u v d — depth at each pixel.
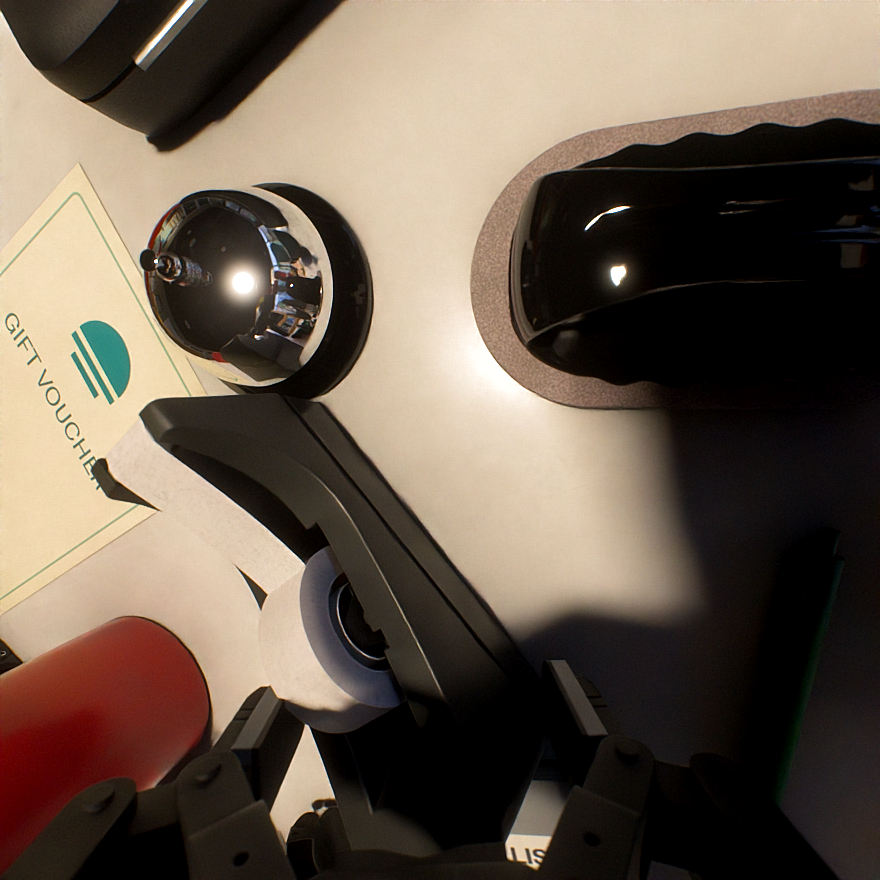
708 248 0.094
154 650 0.203
